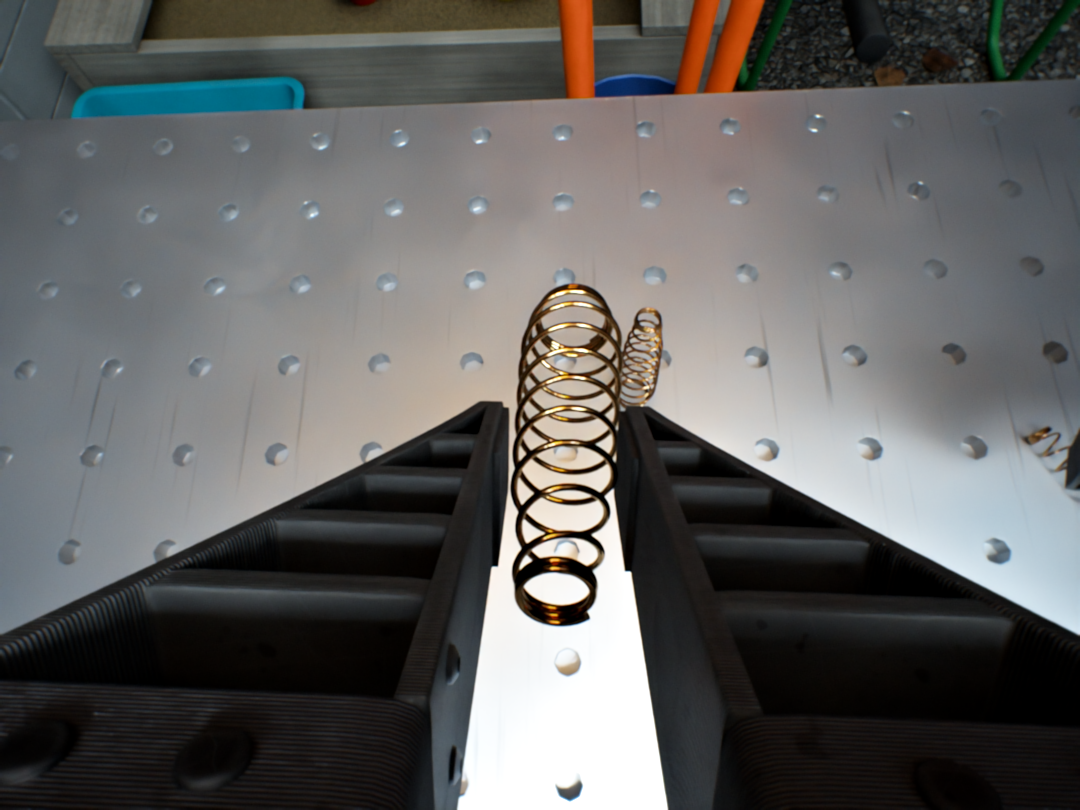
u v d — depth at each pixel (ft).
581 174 1.400
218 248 1.392
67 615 0.185
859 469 1.164
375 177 1.429
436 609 0.191
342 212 1.404
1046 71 4.672
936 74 4.718
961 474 1.151
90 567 1.186
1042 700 0.191
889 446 1.174
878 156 1.373
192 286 1.365
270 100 4.285
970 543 1.113
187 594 0.202
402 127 1.469
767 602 0.200
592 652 1.091
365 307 1.326
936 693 0.205
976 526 1.121
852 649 0.201
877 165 1.366
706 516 0.284
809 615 0.197
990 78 4.680
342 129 1.476
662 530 0.249
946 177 1.347
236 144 1.496
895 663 0.202
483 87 4.280
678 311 1.284
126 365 1.314
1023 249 1.285
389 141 1.458
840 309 1.265
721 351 1.251
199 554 0.218
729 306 1.281
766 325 1.263
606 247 1.339
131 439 1.262
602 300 0.501
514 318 1.299
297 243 1.385
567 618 0.321
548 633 1.105
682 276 1.308
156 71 4.233
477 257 1.349
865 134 1.392
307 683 0.212
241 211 1.420
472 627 0.249
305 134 1.478
